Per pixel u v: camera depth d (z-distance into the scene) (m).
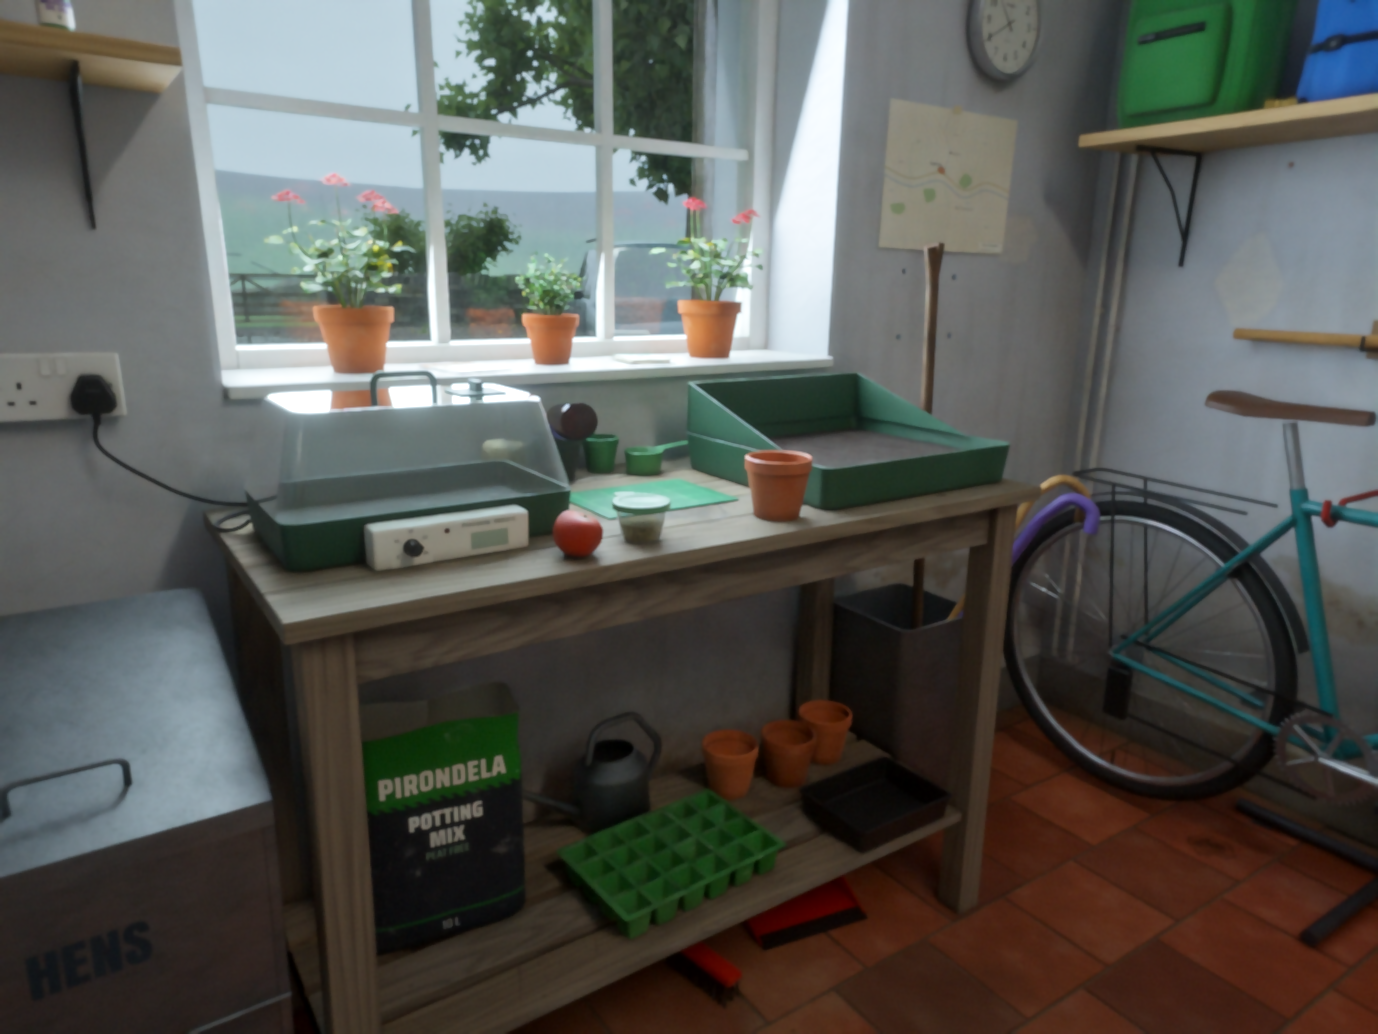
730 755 1.882
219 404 1.389
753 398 1.789
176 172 1.298
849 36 1.886
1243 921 1.846
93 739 1.049
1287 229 2.086
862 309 2.067
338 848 1.072
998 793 2.268
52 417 1.250
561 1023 1.561
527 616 1.161
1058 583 2.676
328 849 1.065
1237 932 1.815
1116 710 2.161
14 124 1.195
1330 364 2.052
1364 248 1.976
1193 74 1.916
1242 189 2.152
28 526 1.293
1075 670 2.653
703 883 1.491
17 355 1.217
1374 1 1.725
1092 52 2.306
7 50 1.043
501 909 1.464
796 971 1.682
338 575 1.103
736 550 1.272
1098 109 2.364
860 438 1.844
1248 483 2.219
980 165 2.170
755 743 1.835
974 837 1.807
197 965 1.021
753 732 2.165
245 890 1.032
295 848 1.514
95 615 1.253
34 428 1.272
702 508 1.443
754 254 1.979
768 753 1.853
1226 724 2.337
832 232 1.980
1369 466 2.020
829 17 1.911
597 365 1.765
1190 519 2.019
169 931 0.996
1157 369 2.363
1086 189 2.413
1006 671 2.662
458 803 1.387
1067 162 2.348
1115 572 2.525
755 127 2.059
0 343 1.233
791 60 2.017
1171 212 2.287
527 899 1.529
